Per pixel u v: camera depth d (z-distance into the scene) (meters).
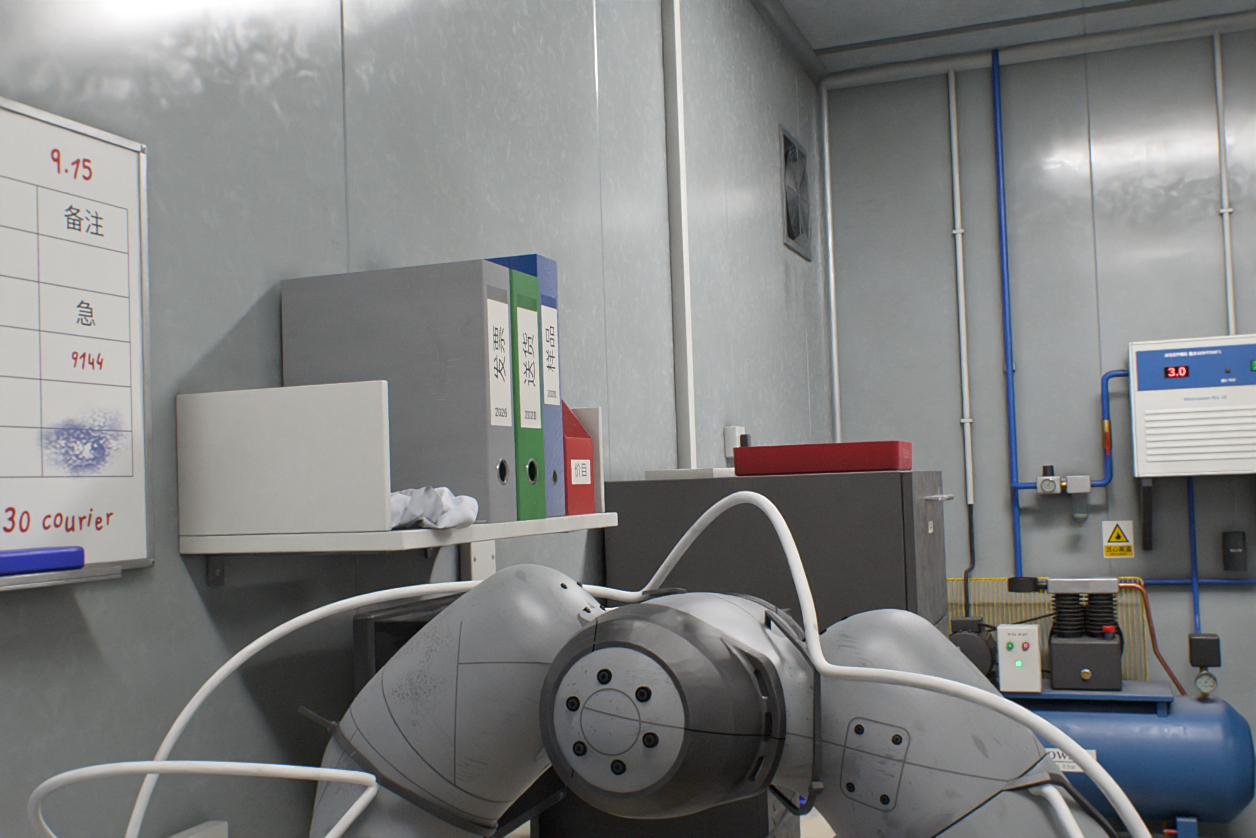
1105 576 4.263
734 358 3.618
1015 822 0.577
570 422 1.906
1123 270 4.519
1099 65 4.563
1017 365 4.640
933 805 0.582
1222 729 3.973
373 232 1.847
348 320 1.590
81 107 1.324
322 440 1.368
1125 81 4.531
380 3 1.894
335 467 1.361
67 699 1.270
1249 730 4.029
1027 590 4.270
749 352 3.774
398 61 1.936
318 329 1.604
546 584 0.707
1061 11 4.296
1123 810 0.492
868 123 4.852
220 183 1.529
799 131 4.555
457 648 0.694
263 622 1.568
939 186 4.752
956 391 4.714
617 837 1.895
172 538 1.423
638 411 2.857
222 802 1.481
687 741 0.582
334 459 1.362
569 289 2.518
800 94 4.599
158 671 1.393
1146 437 4.128
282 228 1.641
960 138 4.729
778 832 1.848
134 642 1.361
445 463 1.540
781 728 0.598
